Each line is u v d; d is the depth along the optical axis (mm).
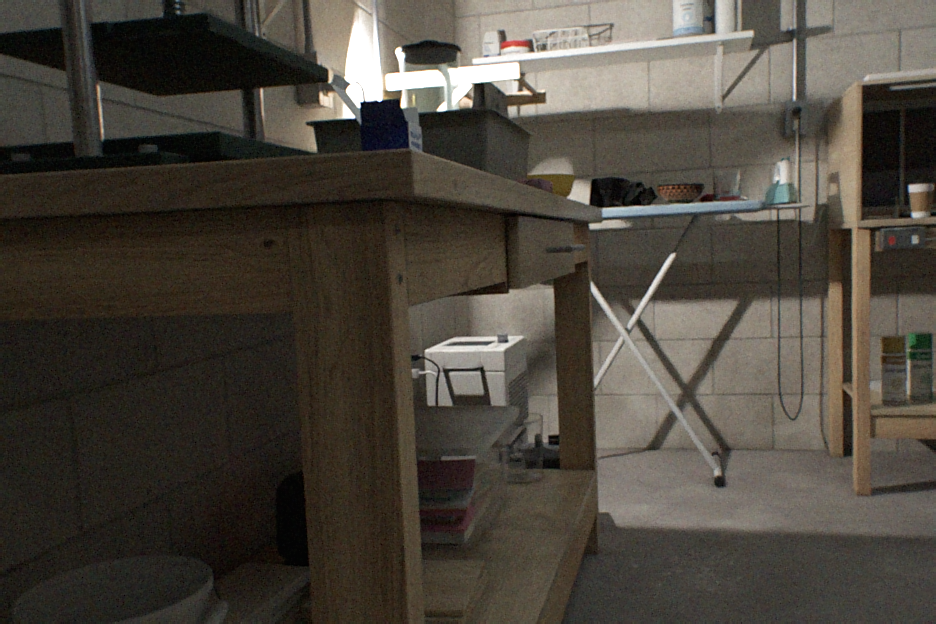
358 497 733
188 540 1479
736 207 2640
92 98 769
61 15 760
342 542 740
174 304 756
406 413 737
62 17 760
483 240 1031
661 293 3197
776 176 2875
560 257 1520
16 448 1112
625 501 2632
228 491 1607
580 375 2156
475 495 1788
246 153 817
